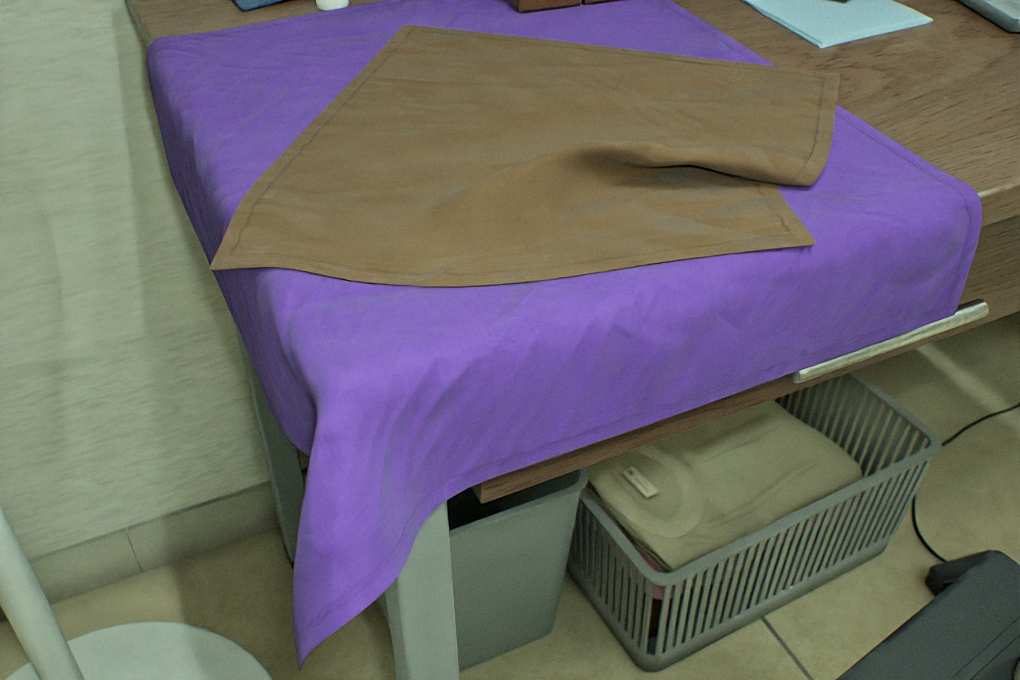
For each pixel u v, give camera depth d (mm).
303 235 531
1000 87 658
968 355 1610
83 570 1260
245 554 1326
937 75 673
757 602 1205
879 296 557
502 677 1185
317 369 454
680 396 534
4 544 839
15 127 931
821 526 1160
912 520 1356
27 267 1013
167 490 1254
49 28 896
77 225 1010
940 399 1534
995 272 685
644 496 1222
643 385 516
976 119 626
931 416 1506
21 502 1172
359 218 546
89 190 995
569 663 1198
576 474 1076
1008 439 1468
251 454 1278
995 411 1513
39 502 1183
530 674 1187
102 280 1055
